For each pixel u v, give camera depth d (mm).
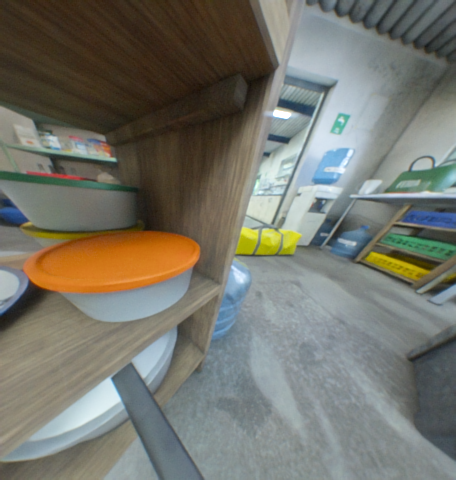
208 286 171
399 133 1485
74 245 121
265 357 458
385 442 313
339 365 459
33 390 72
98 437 185
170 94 103
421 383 417
